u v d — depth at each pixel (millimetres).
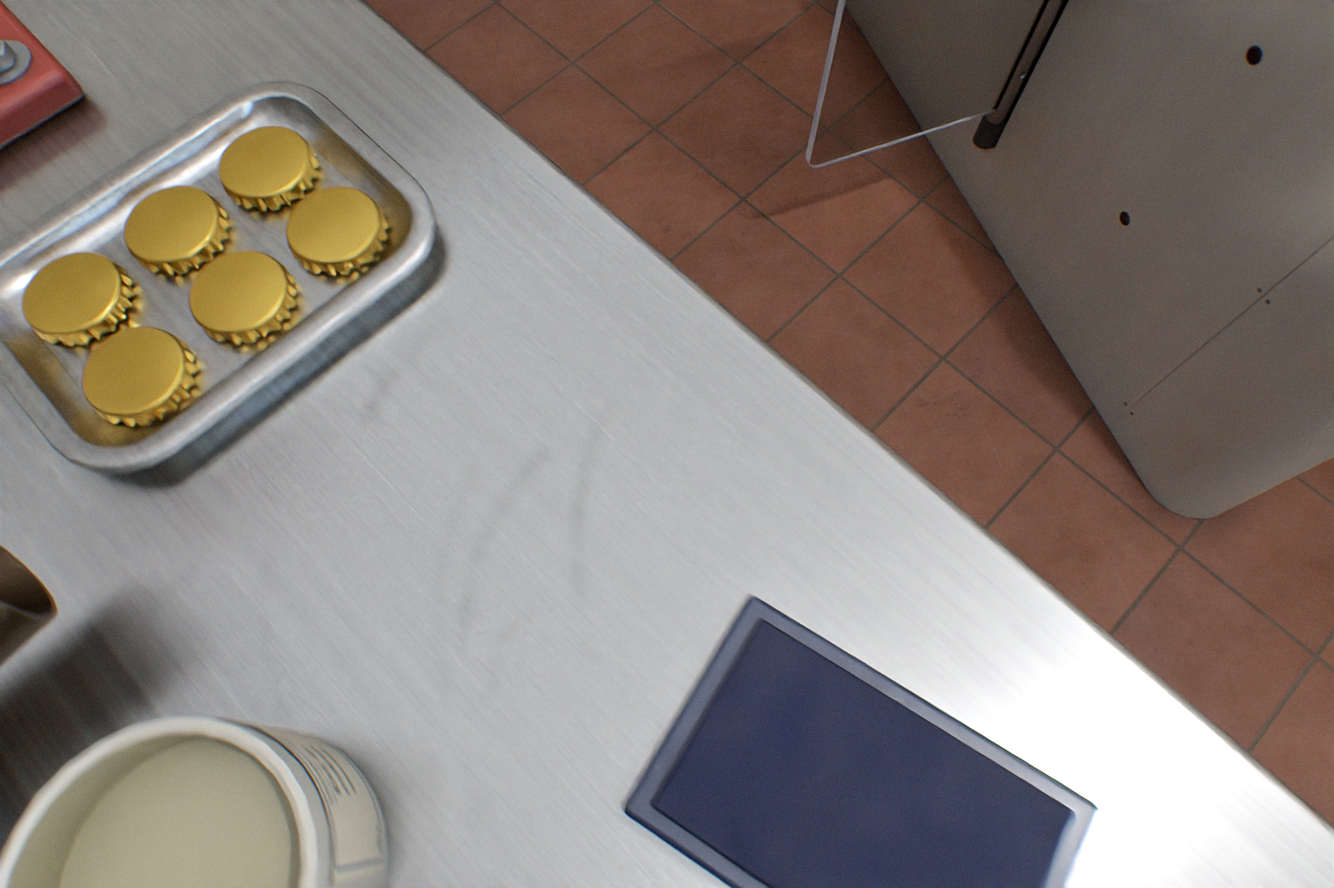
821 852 205
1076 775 223
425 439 259
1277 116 812
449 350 270
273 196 281
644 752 225
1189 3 861
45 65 296
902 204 1358
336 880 179
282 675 233
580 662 234
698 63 1469
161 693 231
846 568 244
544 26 1502
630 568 244
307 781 182
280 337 268
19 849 172
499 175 296
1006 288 1300
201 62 315
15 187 294
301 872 170
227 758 193
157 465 256
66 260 271
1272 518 1163
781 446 258
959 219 1347
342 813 189
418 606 240
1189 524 1161
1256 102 828
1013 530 1158
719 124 1419
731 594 241
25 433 260
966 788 210
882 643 236
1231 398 981
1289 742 1056
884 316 1282
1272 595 1124
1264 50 802
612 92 1446
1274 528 1158
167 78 312
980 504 1172
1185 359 1029
